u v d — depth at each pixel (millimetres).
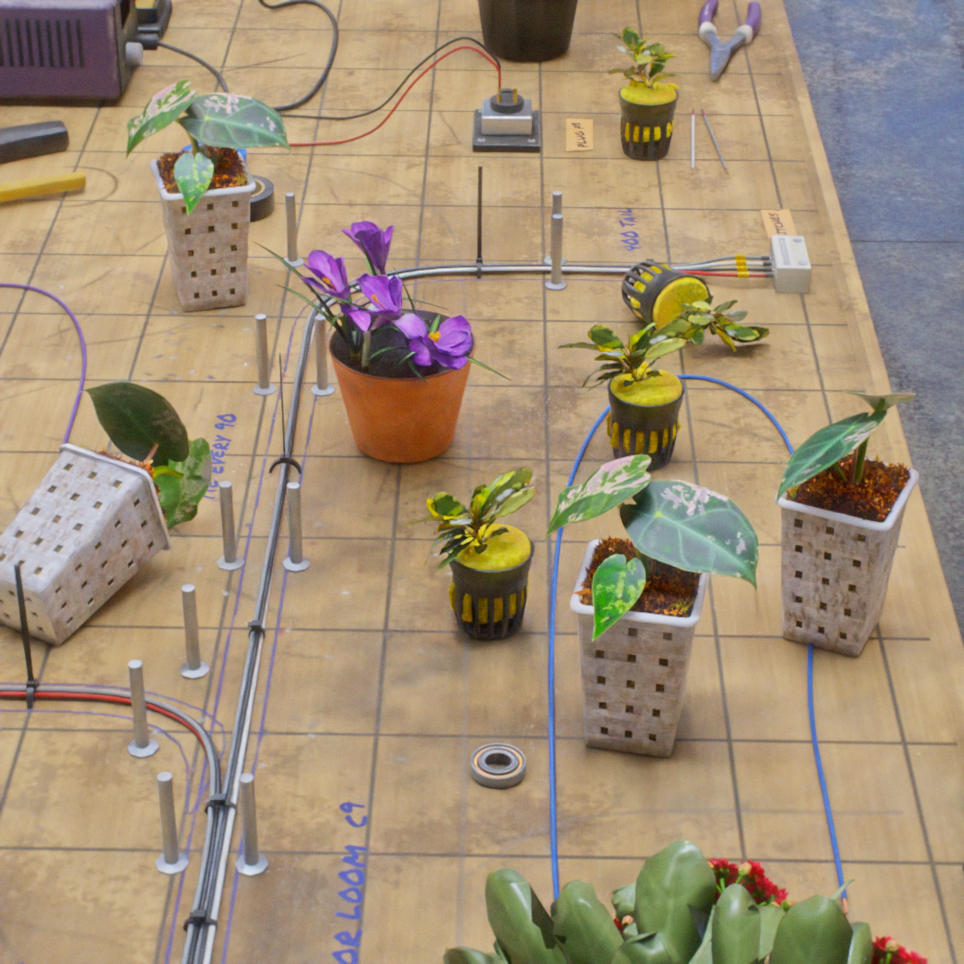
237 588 1388
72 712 1282
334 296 1455
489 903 990
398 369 1477
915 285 3664
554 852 1180
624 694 1230
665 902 978
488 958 939
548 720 1279
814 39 4593
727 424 1561
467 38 1946
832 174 4031
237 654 1330
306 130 1988
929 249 3776
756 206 1862
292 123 2001
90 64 2002
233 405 1578
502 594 1323
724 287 1738
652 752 1251
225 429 1550
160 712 1280
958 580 2946
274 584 1392
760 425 1561
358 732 1269
